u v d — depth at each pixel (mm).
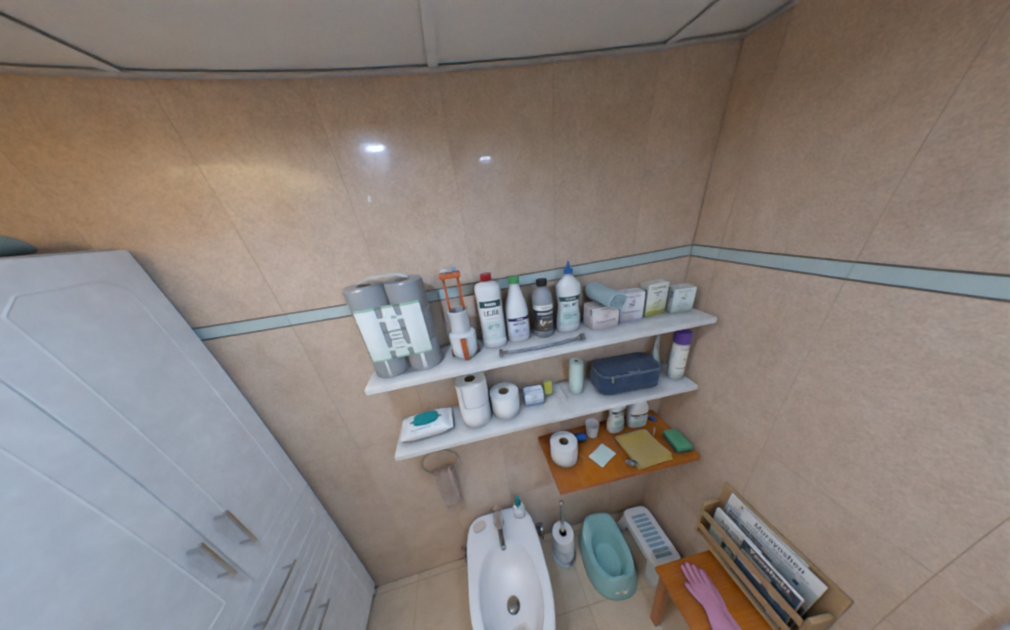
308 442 1031
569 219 856
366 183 714
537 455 1325
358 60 579
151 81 584
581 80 711
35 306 529
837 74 602
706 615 997
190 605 668
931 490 594
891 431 622
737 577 1024
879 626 734
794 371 760
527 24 538
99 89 580
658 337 1069
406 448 920
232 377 870
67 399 540
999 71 461
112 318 619
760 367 840
